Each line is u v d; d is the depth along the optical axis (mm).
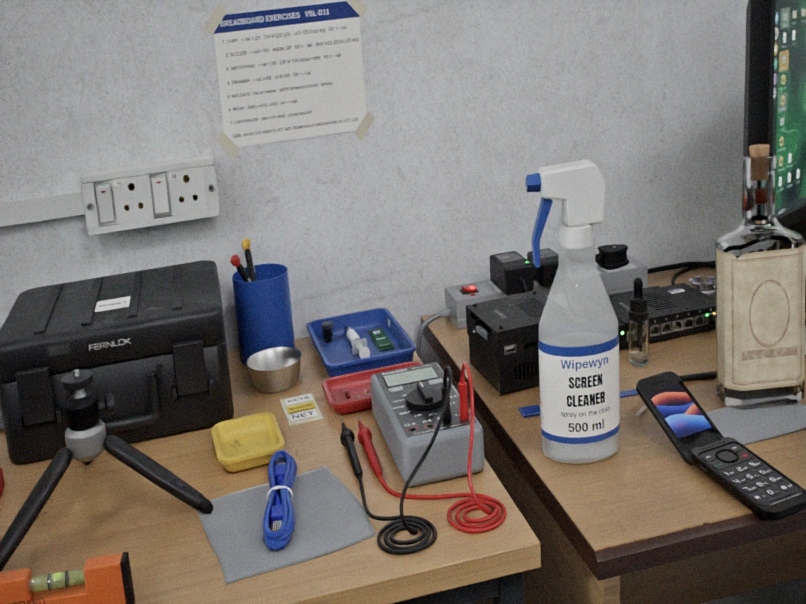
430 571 818
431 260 1412
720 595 1548
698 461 912
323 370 1253
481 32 1357
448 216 1404
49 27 1226
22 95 1235
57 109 1249
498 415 1077
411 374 1079
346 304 1396
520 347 1116
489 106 1383
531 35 1375
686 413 974
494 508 896
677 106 1451
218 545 883
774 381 1015
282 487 933
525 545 835
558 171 904
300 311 1382
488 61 1368
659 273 1480
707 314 1236
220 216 1327
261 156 1322
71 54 1238
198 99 1287
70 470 1058
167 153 1292
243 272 1256
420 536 853
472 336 1189
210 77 1284
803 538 1562
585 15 1387
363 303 1402
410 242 1399
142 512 956
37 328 1082
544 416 963
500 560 831
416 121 1362
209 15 1267
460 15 1345
